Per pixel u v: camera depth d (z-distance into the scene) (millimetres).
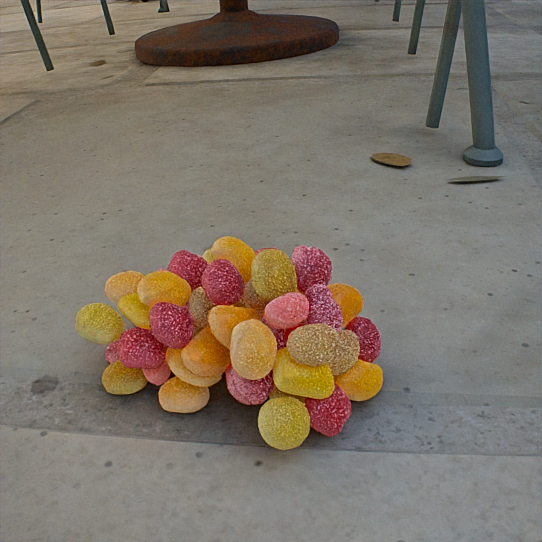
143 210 512
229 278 272
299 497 247
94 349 346
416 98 760
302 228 461
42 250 461
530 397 287
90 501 251
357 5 1647
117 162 625
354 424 285
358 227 456
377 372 291
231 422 292
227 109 770
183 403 291
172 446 276
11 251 464
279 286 266
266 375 263
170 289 281
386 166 560
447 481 247
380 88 814
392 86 820
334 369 273
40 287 412
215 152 627
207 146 646
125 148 663
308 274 280
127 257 441
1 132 782
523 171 531
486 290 370
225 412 299
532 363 308
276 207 497
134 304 296
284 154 607
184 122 733
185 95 854
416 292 374
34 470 267
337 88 827
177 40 1074
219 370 273
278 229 462
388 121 681
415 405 293
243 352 248
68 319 375
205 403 297
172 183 561
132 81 981
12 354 347
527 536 220
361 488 248
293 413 252
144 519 242
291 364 257
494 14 1406
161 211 507
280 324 259
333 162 578
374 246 429
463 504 236
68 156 656
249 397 262
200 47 1018
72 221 504
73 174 604
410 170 548
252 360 248
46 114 830
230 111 761
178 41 1067
